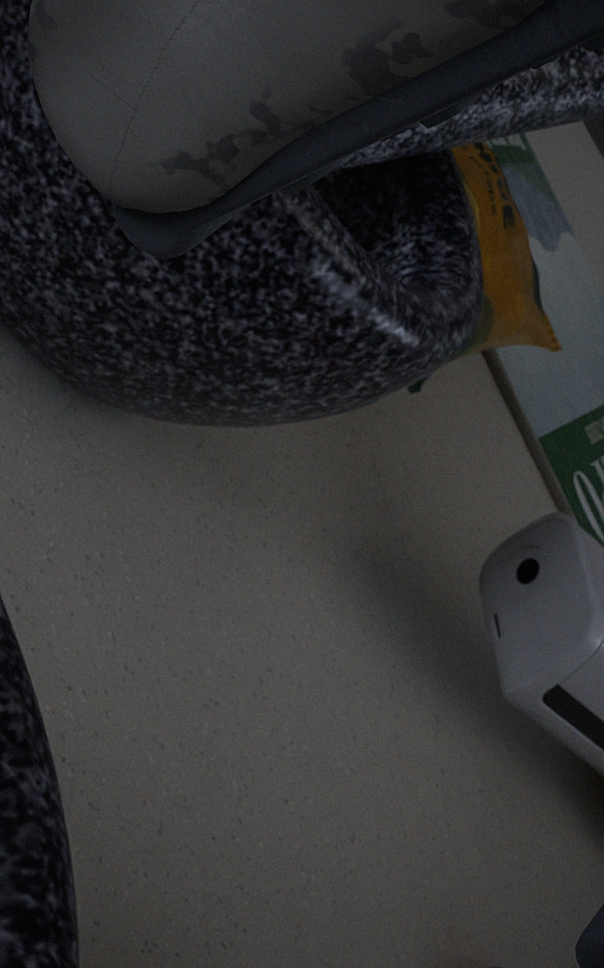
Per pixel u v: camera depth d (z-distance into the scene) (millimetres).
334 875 501
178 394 460
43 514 454
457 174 531
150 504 500
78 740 427
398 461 660
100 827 420
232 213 91
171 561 497
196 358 446
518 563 596
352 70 78
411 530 644
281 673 523
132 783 439
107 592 464
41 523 452
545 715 595
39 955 234
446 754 593
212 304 433
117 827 426
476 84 76
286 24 78
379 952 504
